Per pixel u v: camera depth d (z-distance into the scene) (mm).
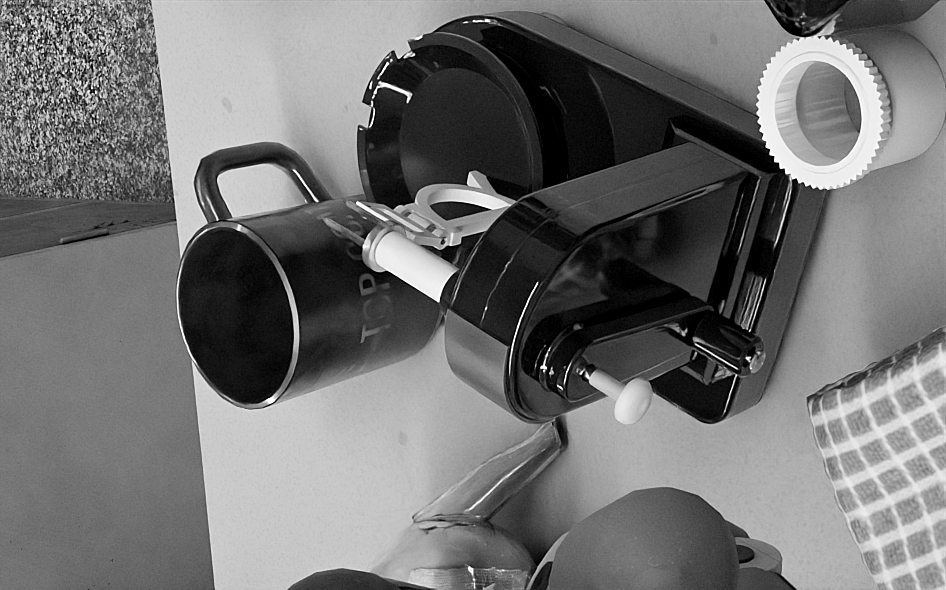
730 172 530
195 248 734
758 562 205
